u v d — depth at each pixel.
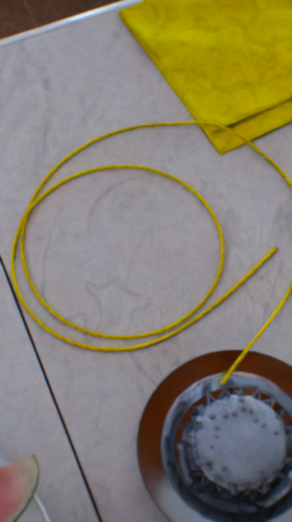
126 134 0.697
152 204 0.663
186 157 0.685
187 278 0.630
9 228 0.655
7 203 0.666
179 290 0.626
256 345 0.603
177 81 0.720
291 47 0.729
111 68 0.733
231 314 0.615
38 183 0.675
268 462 0.527
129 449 0.567
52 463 0.564
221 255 0.636
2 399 0.586
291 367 0.577
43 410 0.582
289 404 0.570
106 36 0.751
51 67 0.735
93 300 0.623
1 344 0.607
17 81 0.728
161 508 0.533
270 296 0.622
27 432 0.575
